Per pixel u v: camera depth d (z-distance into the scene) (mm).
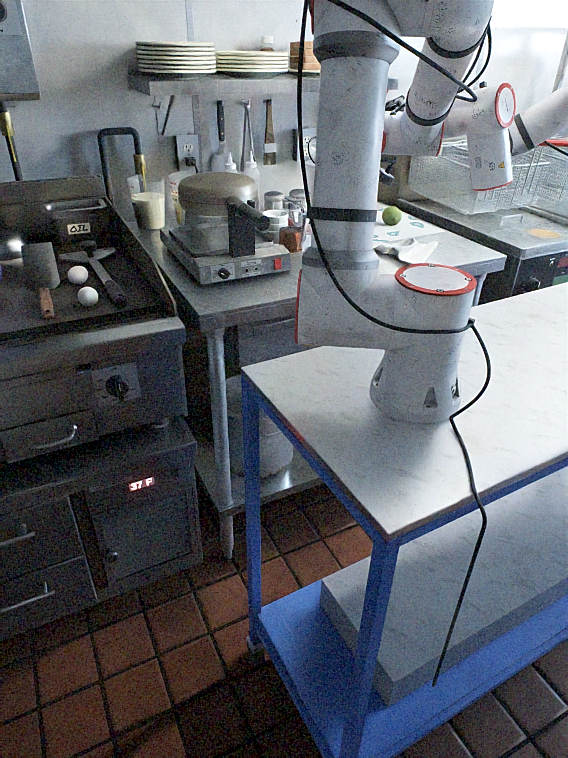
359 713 891
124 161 1749
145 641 1501
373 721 1135
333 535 1833
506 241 1636
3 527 1174
